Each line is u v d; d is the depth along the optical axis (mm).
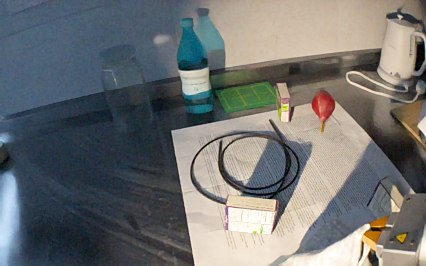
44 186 658
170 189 584
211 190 559
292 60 871
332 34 839
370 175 477
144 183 612
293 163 567
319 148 583
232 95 838
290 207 478
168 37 831
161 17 793
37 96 907
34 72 856
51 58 835
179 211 532
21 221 569
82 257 475
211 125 738
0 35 767
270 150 616
